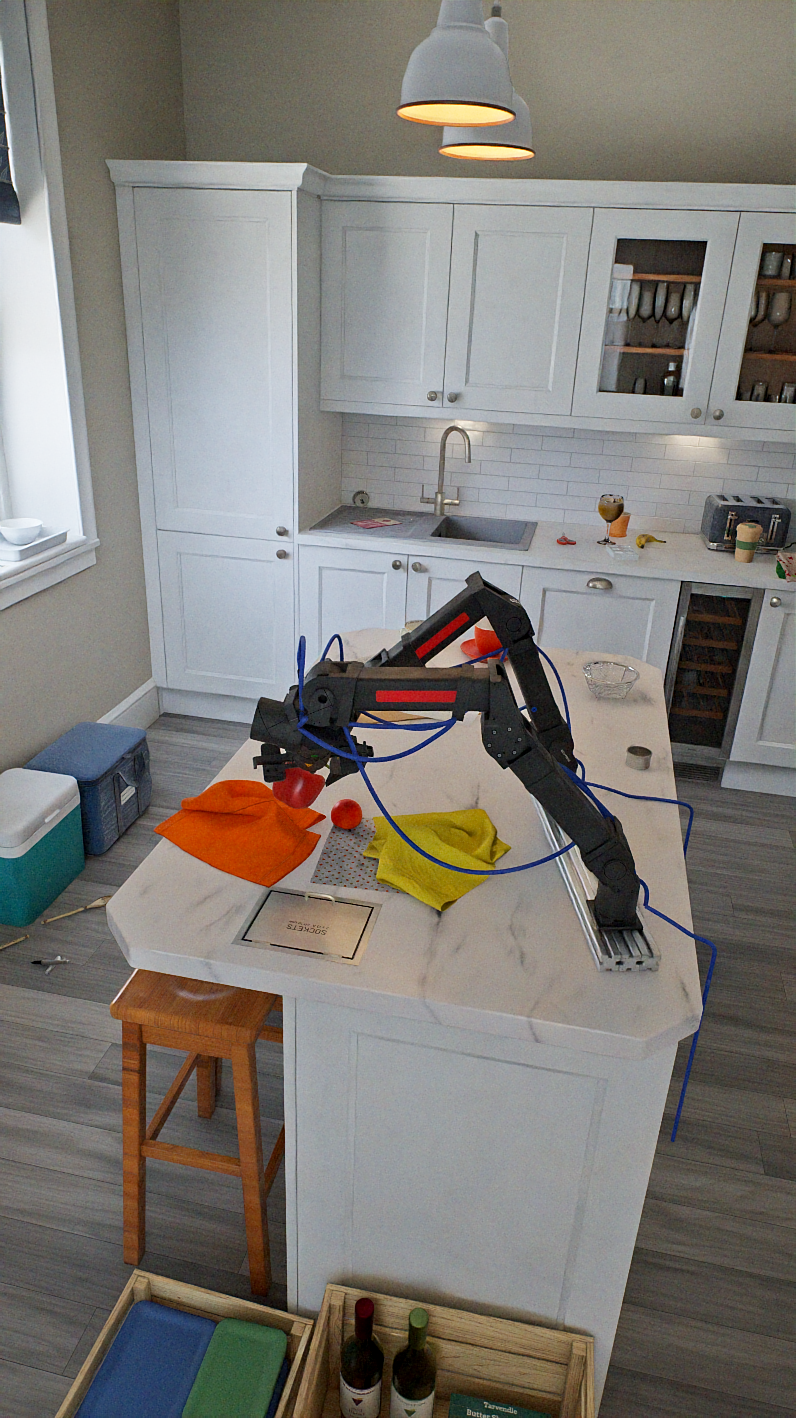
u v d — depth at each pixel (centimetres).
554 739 166.7
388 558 364.3
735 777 375.1
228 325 342.5
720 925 292.4
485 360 355.6
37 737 325.8
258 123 370.0
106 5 312.1
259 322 339.7
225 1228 190.7
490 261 341.6
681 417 348.0
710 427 347.7
